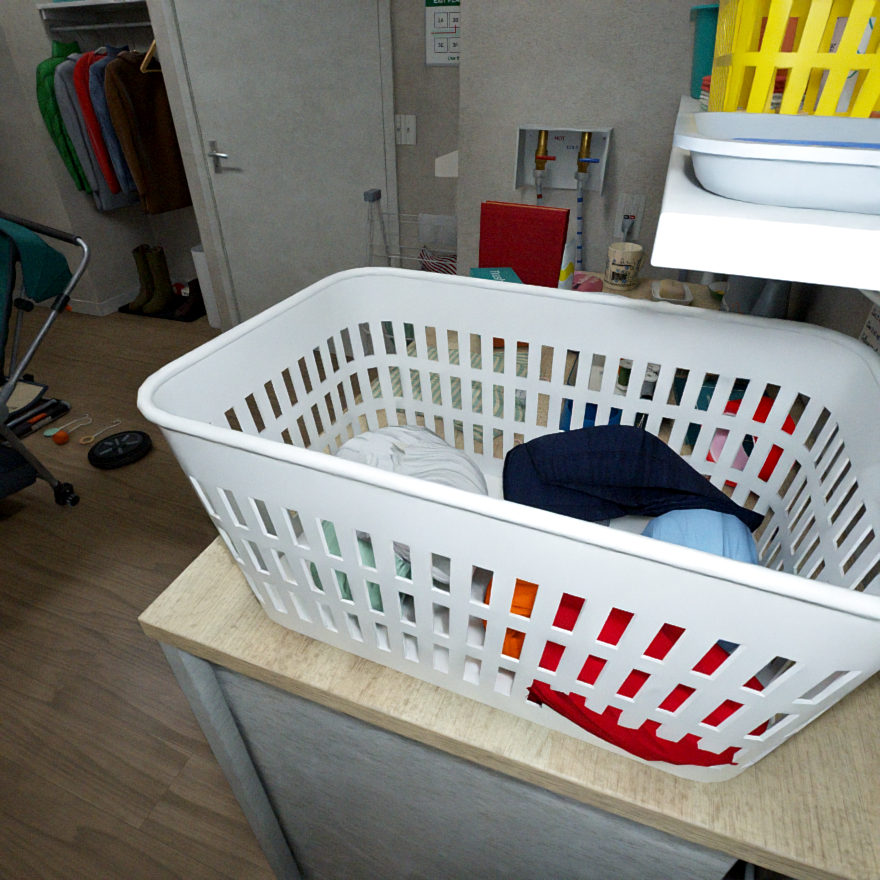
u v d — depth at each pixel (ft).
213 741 2.196
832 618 0.865
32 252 5.452
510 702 1.478
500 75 4.570
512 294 2.004
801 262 0.607
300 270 9.577
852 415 1.519
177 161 10.665
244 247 9.725
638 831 1.624
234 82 8.183
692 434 2.592
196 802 4.038
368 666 1.642
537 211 3.746
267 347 1.786
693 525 1.590
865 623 0.847
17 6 9.163
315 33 7.428
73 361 10.135
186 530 6.436
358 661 1.656
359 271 2.130
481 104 4.738
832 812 1.307
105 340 10.911
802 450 1.753
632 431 1.842
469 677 1.598
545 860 1.964
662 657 1.298
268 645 1.700
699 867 1.617
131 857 3.742
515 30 4.363
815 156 0.575
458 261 5.583
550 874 2.017
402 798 2.106
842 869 1.210
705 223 0.620
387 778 2.051
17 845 3.785
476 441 2.624
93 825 3.901
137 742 4.400
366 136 7.946
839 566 1.328
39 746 4.360
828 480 1.538
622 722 1.318
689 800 1.335
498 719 1.507
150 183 10.181
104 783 4.138
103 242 11.627
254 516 1.377
